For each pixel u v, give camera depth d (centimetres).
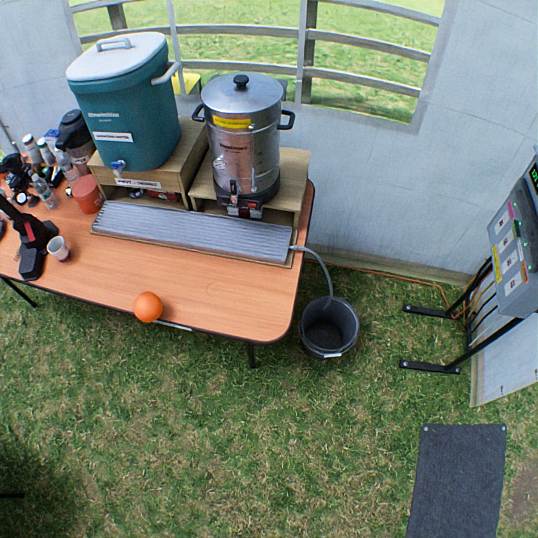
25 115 150.5
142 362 181.4
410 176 144.9
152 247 129.9
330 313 184.7
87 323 192.1
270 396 173.2
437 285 203.0
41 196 131.9
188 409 169.3
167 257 127.6
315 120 132.2
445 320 192.3
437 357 181.1
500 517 128.4
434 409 166.1
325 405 170.4
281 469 153.4
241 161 101.6
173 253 128.5
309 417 167.4
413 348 184.4
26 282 122.4
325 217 182.9
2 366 173.6
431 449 154.6
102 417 164.7
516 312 104.3
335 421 166.0
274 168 110.6
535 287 89.2
